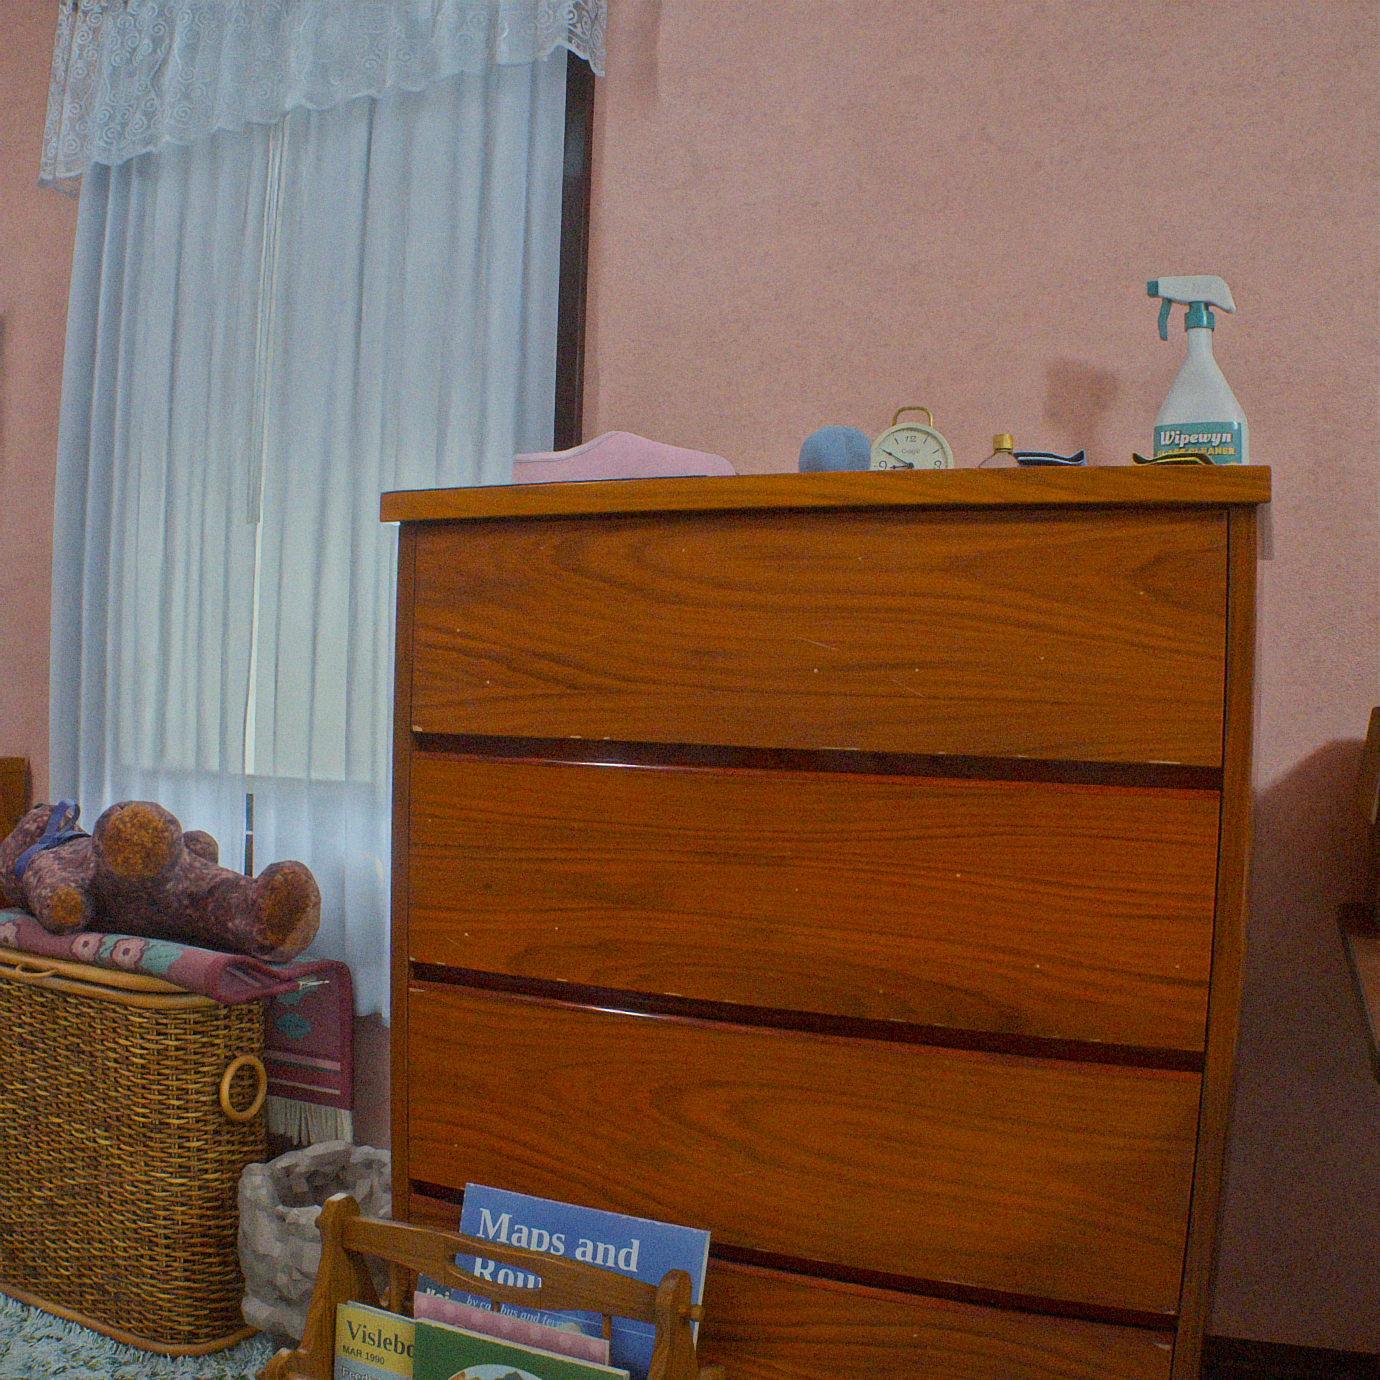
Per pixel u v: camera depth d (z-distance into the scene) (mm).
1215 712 1130
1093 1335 1176
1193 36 1553
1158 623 1148
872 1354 1264
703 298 1836
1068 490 1160
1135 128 1589
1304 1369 1515
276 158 2024
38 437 2386
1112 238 1608
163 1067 1810
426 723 1458
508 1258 1272
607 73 1890
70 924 1841
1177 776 1170
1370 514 1493
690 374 1846
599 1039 1379
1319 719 1524
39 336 2387
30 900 1887
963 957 1225
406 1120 1482
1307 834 1531
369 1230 1341
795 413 1785
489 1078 1435
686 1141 1341
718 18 1817
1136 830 1159
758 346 1804
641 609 1351
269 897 1838
